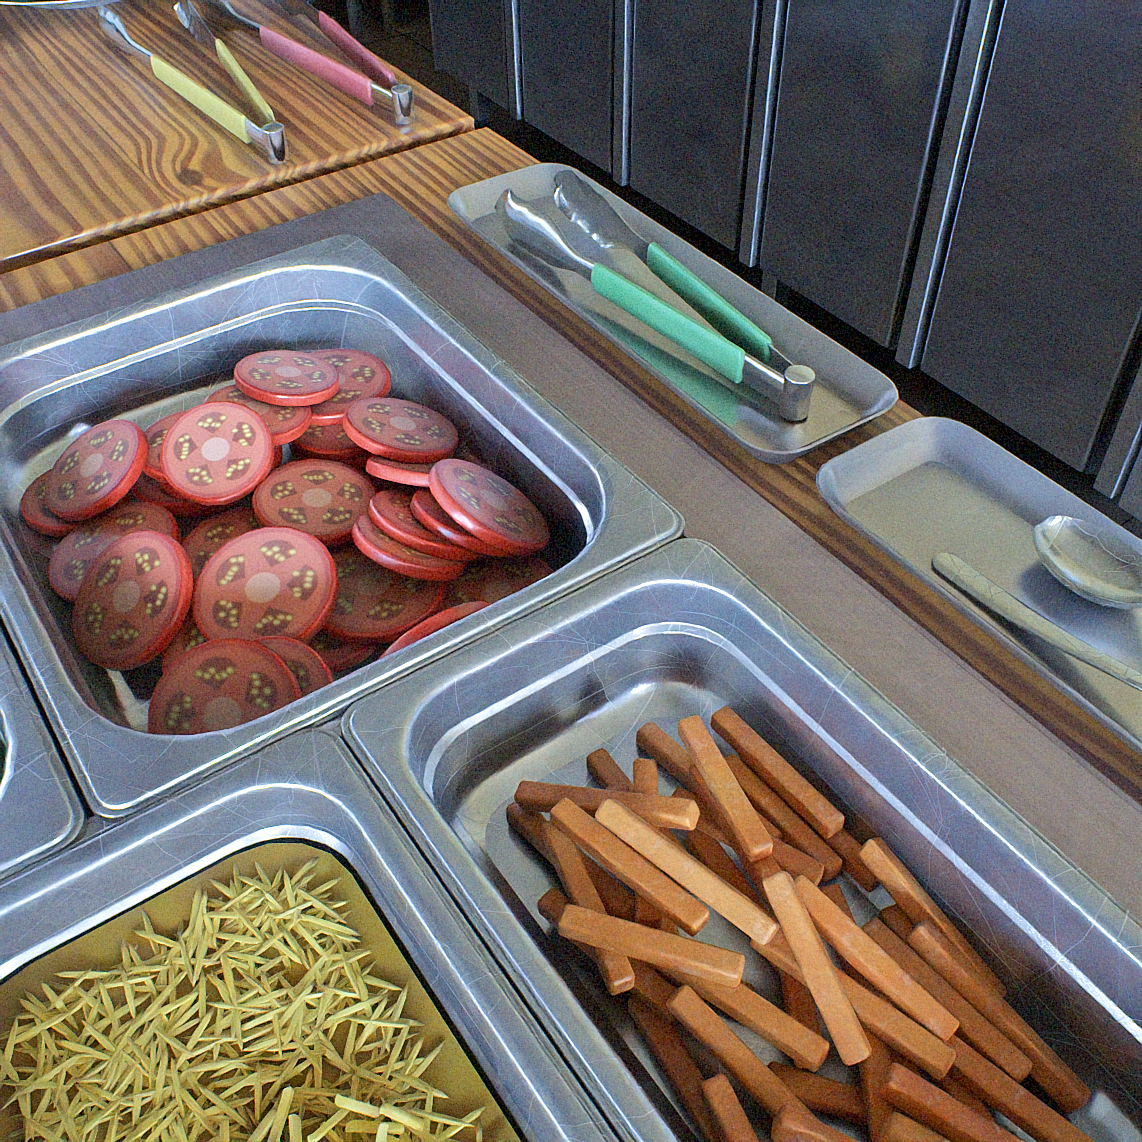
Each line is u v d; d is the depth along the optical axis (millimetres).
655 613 490
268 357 643
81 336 620
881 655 456
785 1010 411
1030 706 445
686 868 405
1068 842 395
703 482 532
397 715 429
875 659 455
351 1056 364
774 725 477
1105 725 428
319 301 679
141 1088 357
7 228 725
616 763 478
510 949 363
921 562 497
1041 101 1480
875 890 442
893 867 427
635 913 410
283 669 483
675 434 557
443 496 533
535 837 450
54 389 624
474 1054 366
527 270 645
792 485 539
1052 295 1591
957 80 1562
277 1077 358
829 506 528
